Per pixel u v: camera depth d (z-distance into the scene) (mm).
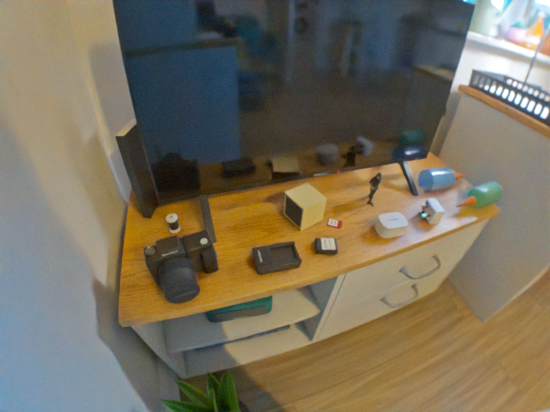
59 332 267
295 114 496
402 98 546
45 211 300
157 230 547
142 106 395
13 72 243
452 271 983
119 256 573
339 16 396
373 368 754
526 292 929
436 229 567
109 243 526
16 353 184
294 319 629
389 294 725
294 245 508
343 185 688
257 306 596
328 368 762
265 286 454
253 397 689
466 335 814
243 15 356
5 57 225
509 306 886
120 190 680
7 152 231
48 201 312
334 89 485
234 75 414
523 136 623
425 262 666
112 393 344
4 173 223
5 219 216
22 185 255
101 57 479
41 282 259
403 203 638
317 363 776
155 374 585
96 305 394
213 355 727
